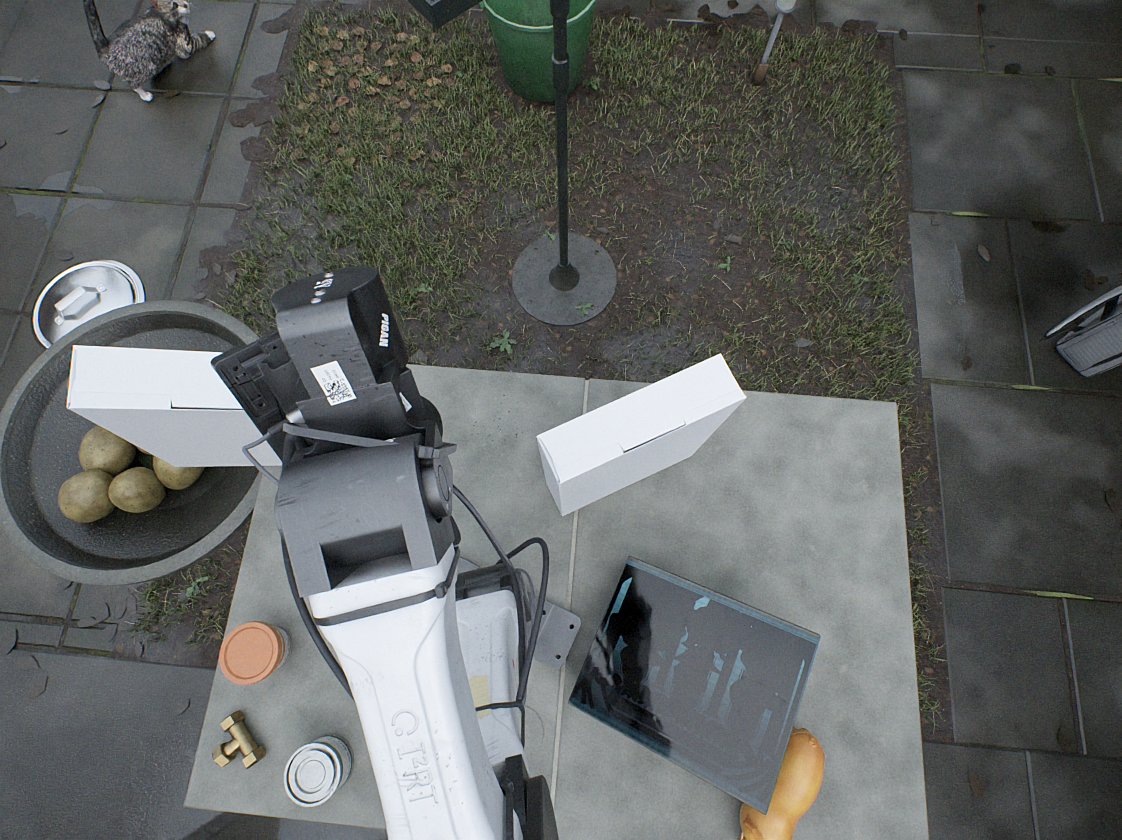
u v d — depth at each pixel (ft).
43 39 6.615
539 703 2.199
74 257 5.809
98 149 6.175
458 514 2.403
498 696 1.408
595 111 6.215
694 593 2.039
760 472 2.433
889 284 5.590
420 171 5.932
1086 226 5.730
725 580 2.314
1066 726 4.494
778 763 1.768
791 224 5.792
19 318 5.646
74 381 1.358
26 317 5.629
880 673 2.210
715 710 1.874
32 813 4.447
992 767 4.433
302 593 0.819
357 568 0.944
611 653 2.040
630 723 1.932
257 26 6.616
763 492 2.409
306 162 6.089
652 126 6.149
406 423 0.956
